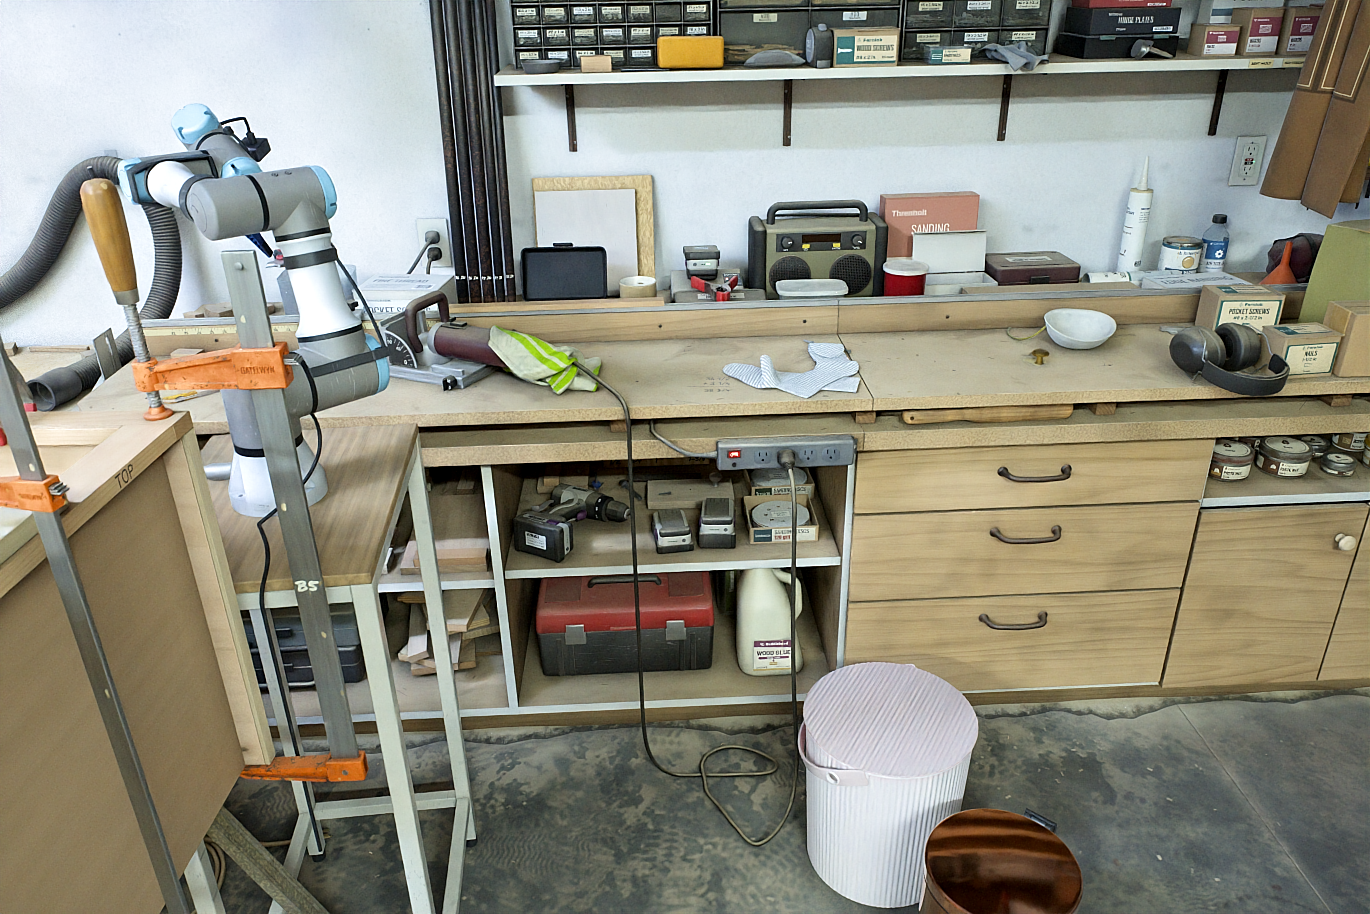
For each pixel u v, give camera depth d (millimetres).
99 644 826
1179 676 2260
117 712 853
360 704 2245
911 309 2107
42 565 870
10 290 2329
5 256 2358
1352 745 2247
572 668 2304
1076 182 2411
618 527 2250
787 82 2276
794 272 2265
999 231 2453
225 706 1193
